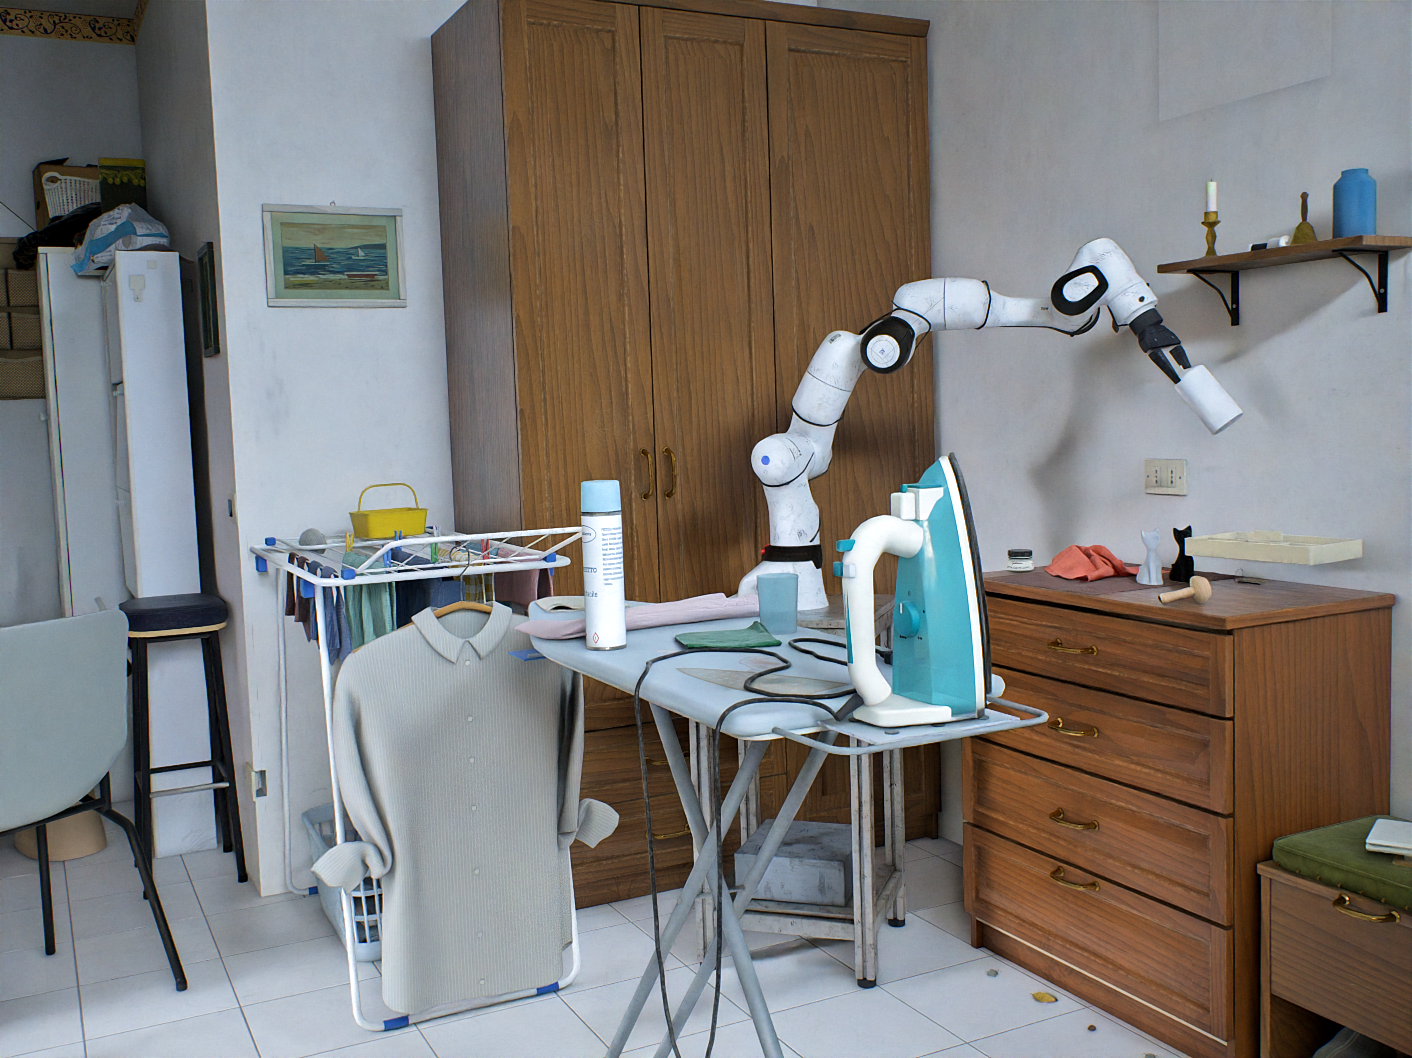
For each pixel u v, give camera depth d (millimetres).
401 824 2498
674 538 3381
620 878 3425
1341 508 2614
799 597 2966
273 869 3558
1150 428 3040
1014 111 3373
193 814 3932
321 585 2646
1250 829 2384
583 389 3249
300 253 3491
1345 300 2576
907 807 3753
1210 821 2389
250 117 3421
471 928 2601
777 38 3427
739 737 1501
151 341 3806
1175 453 2979
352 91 3530
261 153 3438
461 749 2569
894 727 1461
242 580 3479
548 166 3178
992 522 3557
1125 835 2580
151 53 4540
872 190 3583
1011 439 3466
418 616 2533
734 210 3404
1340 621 2457
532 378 3188
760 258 3443
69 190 4501
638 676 1723
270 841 3550
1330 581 2648
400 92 3586
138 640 3545
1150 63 2968
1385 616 2512
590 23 3201
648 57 3272
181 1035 2754
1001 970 2934
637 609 2069
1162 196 2963
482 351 3388
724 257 3398
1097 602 2590
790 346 3498
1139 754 2537
